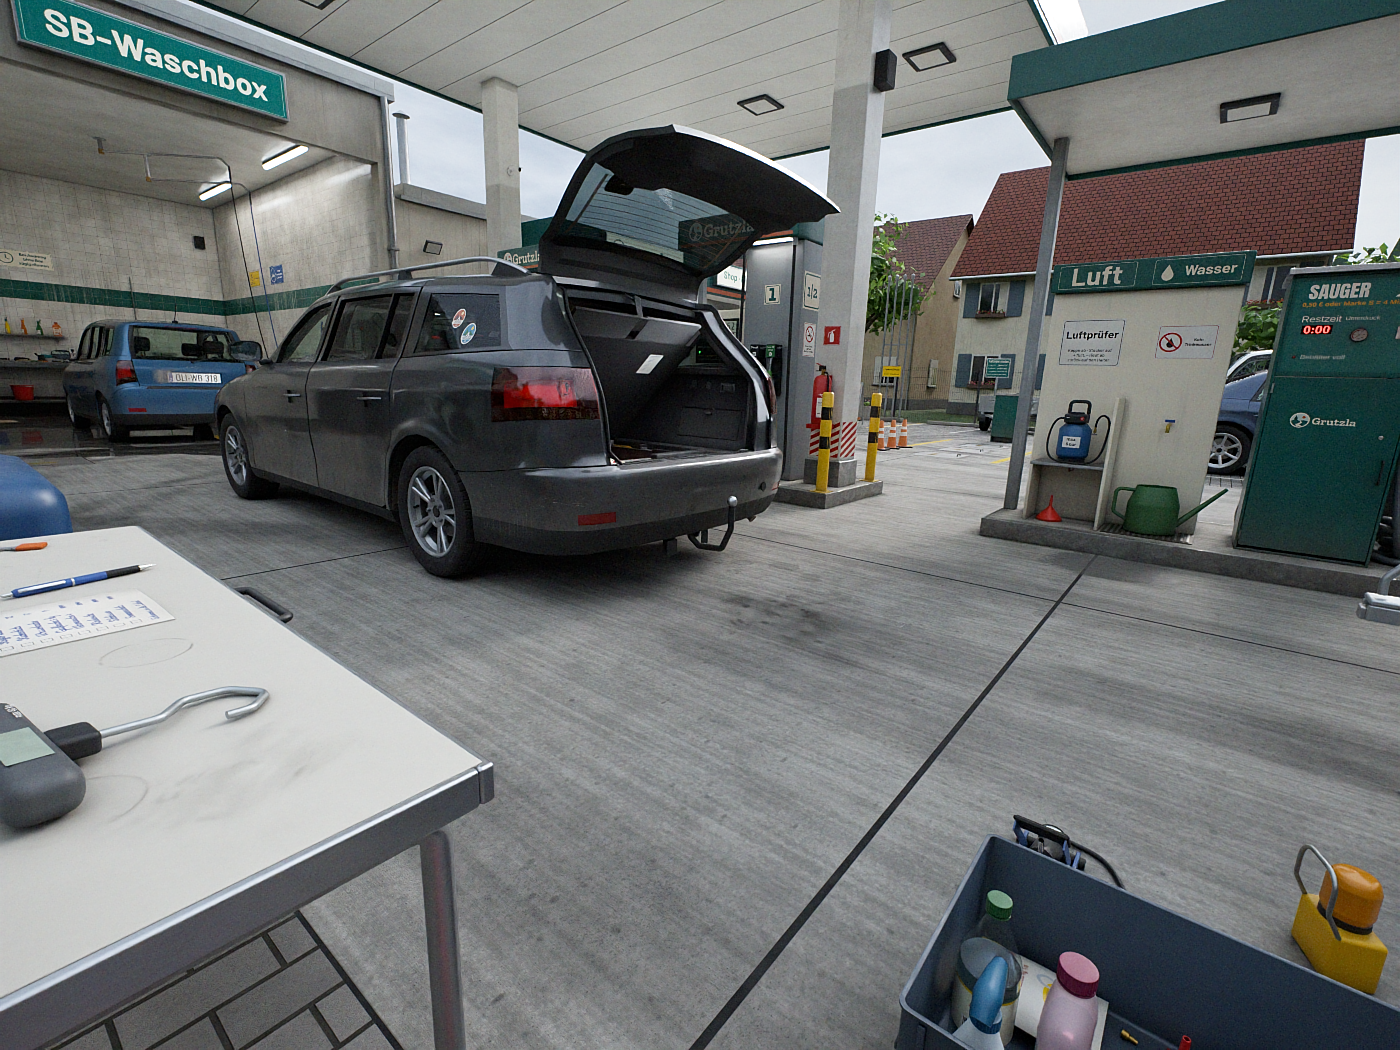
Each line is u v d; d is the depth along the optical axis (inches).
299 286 422.09
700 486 115.00
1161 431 158.86
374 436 124.56
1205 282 147.86
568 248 110.22
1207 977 36.20
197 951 12.29
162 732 17.93
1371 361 127.59
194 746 17.33
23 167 409.66
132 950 11.47
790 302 208.55
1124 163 180.16
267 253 446.74
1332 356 130.92
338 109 319.77
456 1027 18.59
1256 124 151.77
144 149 366.68
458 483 110.26
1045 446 175.50
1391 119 146.58
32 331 436.50
